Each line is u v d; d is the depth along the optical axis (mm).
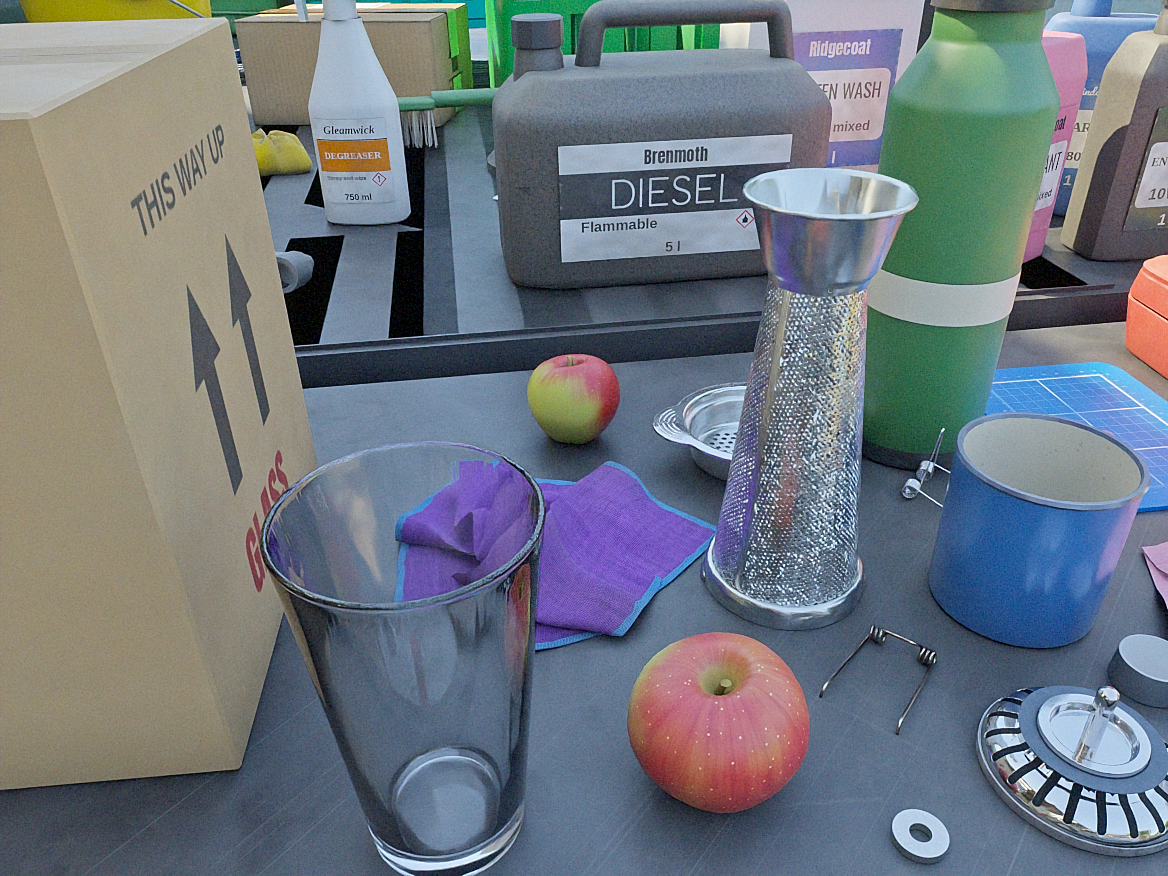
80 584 327
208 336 378
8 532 313
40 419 293
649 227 781
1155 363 677
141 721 364
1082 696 381
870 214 350
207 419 371
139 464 305
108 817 366
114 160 297
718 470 561
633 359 752
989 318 520
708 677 360
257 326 453
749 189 386
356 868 345
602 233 777
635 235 783
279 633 456
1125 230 833
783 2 773
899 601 468
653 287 807
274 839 356
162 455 322
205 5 1344
